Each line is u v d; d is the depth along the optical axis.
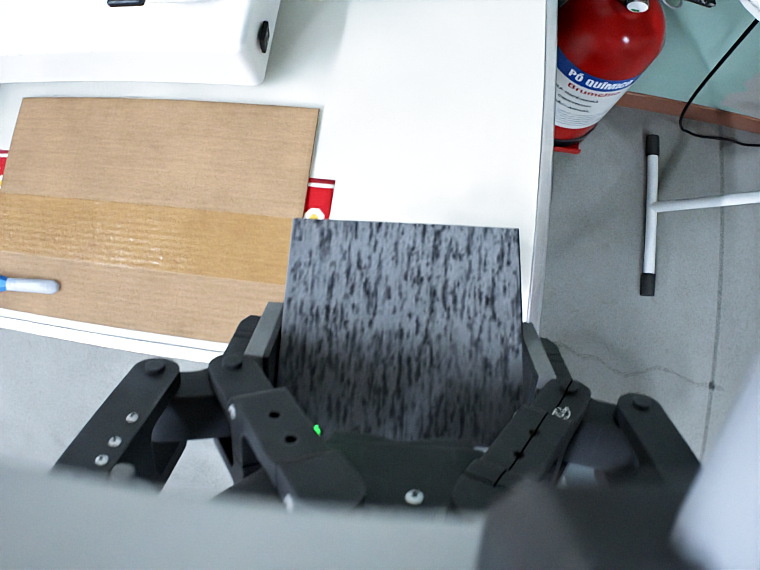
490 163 0.425
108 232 0.421
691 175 1.172
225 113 0.430
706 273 1.147
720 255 1.151
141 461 0.122
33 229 0.423
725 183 1.169
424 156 0.427
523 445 0.119
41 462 1.128
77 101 0.435
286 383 0.165
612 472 0.147
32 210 0.425
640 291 1.136
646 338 1.135
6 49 0.369
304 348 0.169
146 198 0.424
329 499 0.097
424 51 0.437
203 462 1.124
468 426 0.162
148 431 0.125
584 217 1.166
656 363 1.128
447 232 0.183
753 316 1.134
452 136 0.428
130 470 0.108
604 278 1.151
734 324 1.133
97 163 0.428
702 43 0.879
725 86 1.012
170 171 0.426
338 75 0.436
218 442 0.149
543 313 1.146
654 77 1.044
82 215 0.423
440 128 0.429
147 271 0.417
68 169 0.428
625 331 1.137
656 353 1.131
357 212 0.423
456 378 0.167
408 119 0.430
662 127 1.186
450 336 0.171
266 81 0.436
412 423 0.162
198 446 1.128
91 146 0.430
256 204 0.421
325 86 0.435
